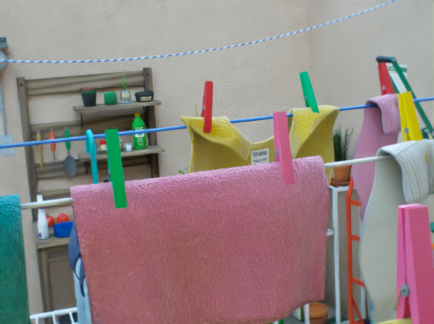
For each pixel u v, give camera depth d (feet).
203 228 2.011
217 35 13.781
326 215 2.123
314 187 2.099
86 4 12.893
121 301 1.948
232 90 14.073
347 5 12.700
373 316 2.365
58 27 12.806
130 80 13.309
